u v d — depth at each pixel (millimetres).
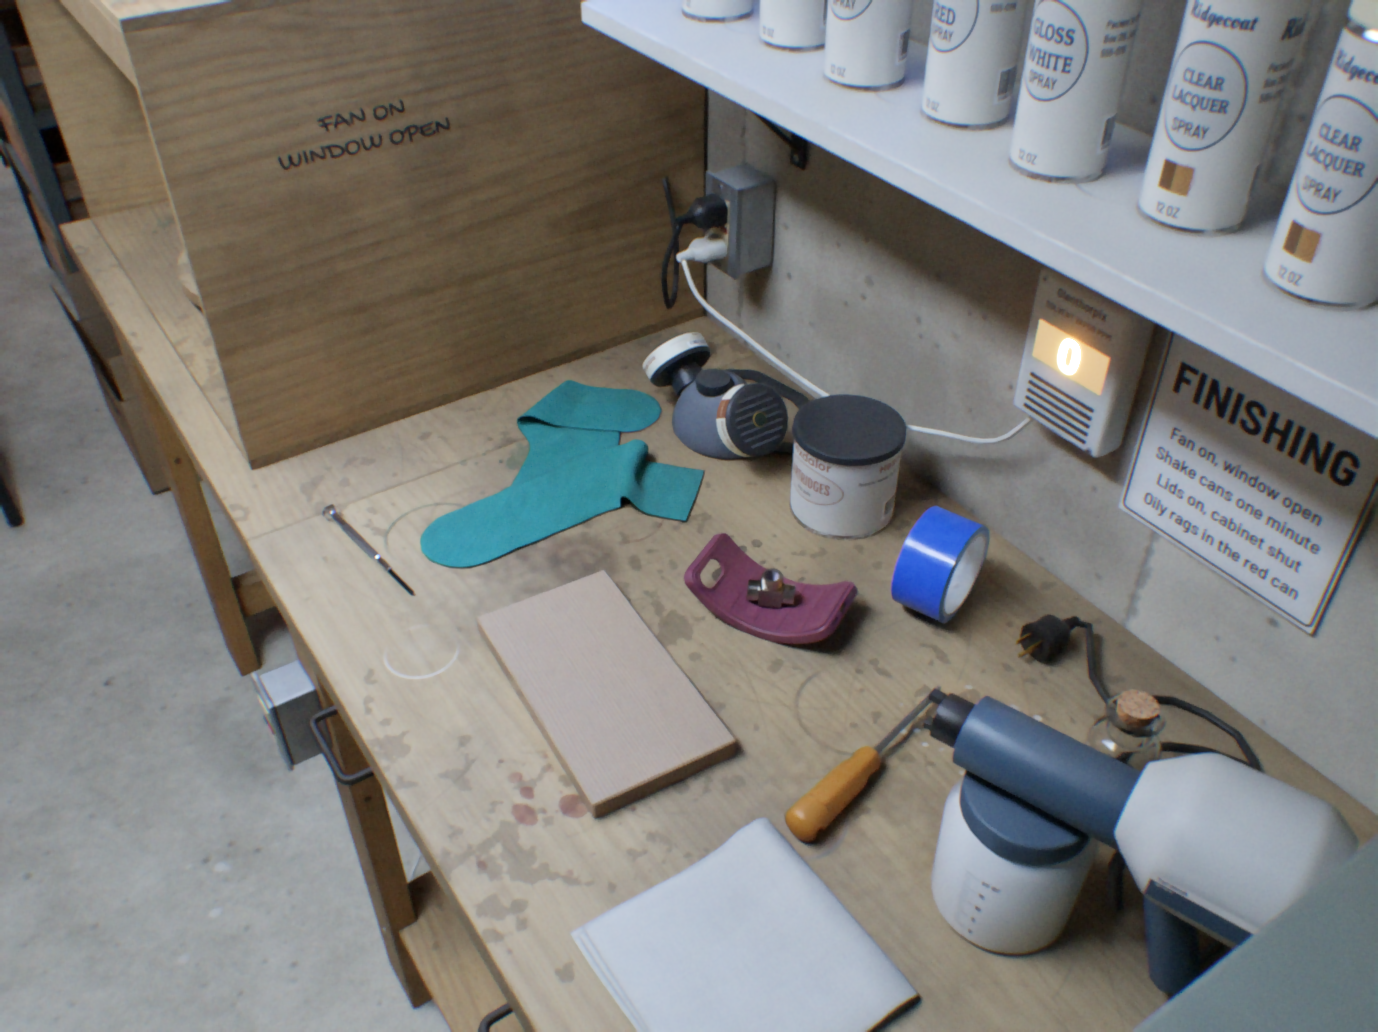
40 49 1583
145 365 1448
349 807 1484
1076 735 1001
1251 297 701
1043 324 1004
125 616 2374
